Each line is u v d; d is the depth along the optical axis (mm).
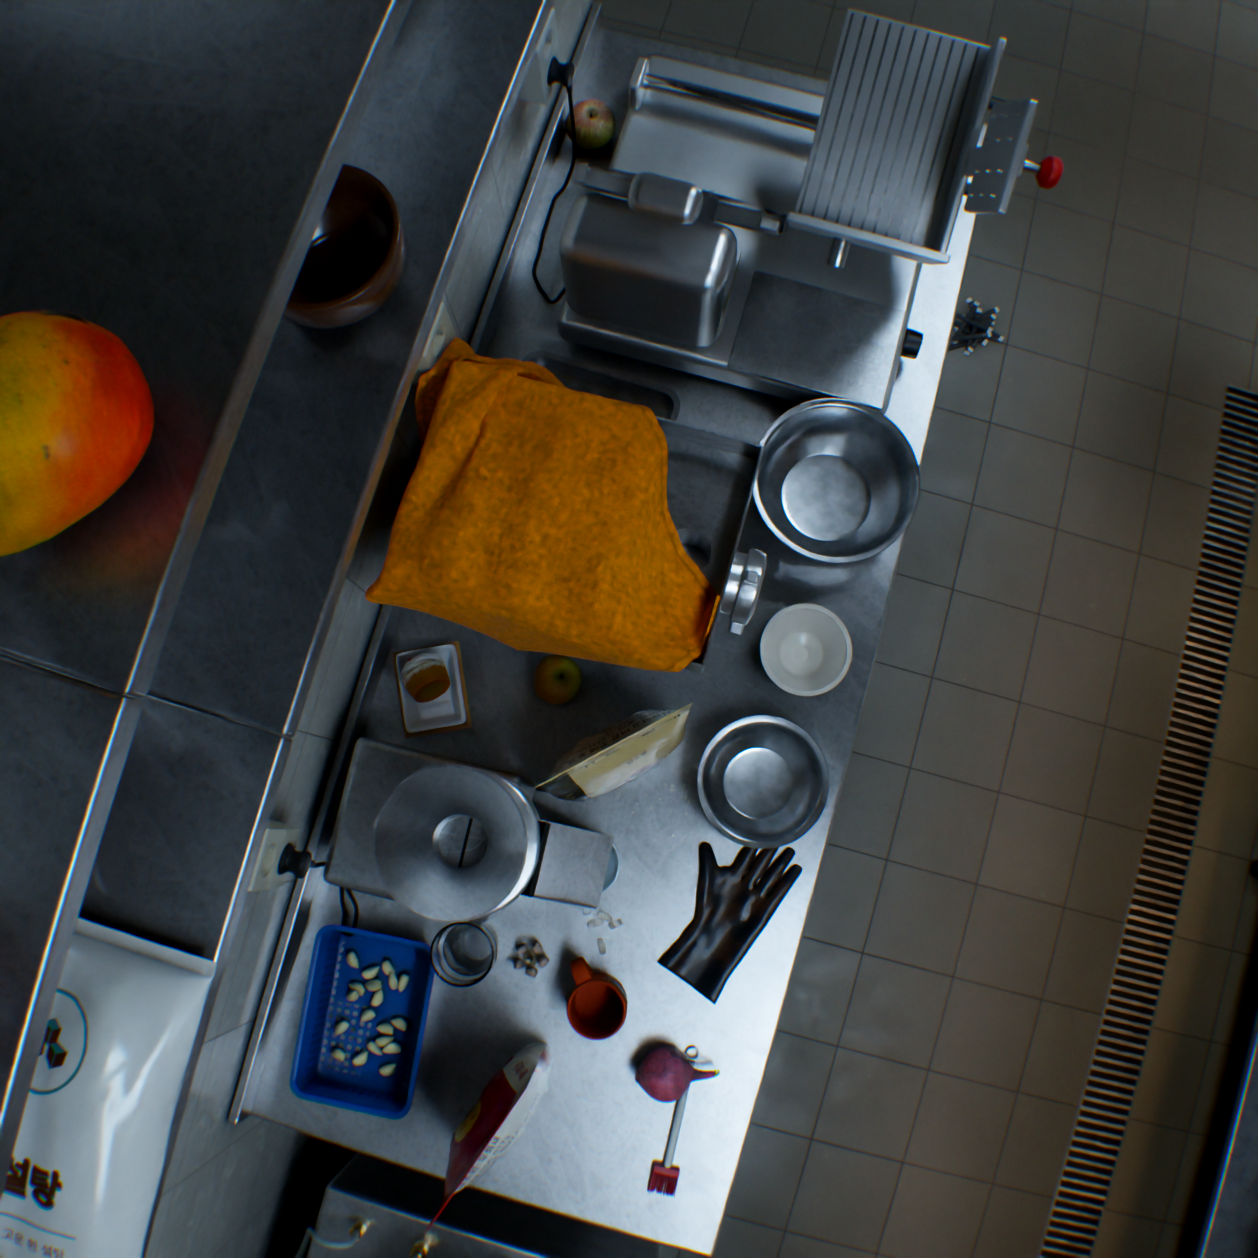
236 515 967
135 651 642
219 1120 1454
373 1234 1653
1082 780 2405
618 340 1654
